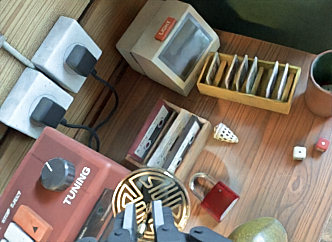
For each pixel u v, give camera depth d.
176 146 0.431
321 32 0.559
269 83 0.440
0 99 0.405
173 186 0.223
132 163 0.518
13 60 0.401
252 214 0.433
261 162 0.455
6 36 0.378
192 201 0.464
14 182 0.338
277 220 0.399
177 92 0.543
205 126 0.460
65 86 0.469
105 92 0.601
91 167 0.315
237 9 0.624
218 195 0.433
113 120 0.562
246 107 0.494
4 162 0.448
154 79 0.559
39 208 0.316
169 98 0.544
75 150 0.329
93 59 0.452
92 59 0.450
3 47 0.375
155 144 0.485
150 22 0.503
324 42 0.580
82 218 0.306
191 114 0.474
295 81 0.448
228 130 0.470
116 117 0.563
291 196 0.426
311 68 0.397
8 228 0.307
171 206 0.225
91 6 0.494
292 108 0.471
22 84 0.409
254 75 0.491
